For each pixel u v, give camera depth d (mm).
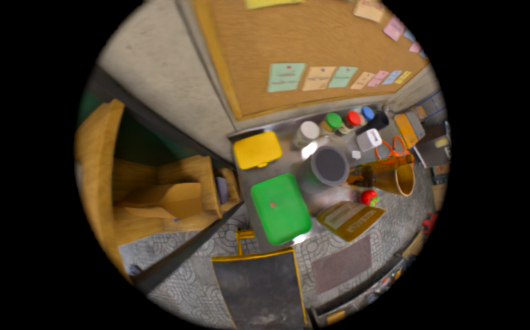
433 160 883
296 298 371
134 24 59
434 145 818
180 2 66
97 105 94
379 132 486
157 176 423
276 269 439
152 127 192
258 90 248
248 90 240
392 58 188
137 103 144
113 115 97
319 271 864
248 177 427
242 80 209
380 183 340
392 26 100
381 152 452
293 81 243
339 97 354
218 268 436
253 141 403
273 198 401
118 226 179
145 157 318
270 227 370
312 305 706
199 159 447
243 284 408
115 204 162
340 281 791
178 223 349
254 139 405
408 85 367
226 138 459
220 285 401
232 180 770
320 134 455
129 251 830
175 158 415
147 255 858
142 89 146
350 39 148
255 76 208
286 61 189
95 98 84
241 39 132
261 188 412
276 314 332
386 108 519
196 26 101
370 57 191
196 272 859
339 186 412
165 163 427
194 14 86
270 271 436
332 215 298
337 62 206
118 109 105
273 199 400
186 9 76
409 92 460
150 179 378
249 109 307
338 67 221
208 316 631
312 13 106
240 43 138
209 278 845
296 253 955
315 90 296
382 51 170
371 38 140
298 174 406
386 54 177
